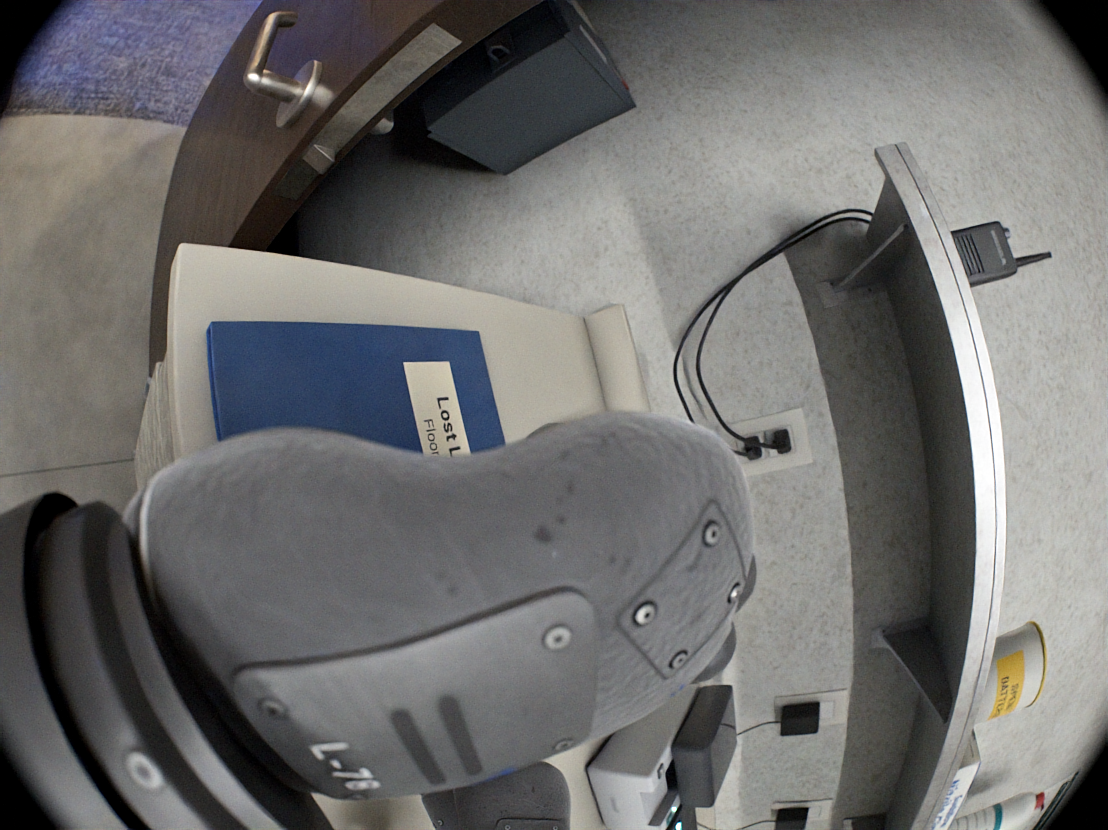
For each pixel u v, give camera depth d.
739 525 0.057
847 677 0.444
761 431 0.508
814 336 0.467
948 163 0.323
